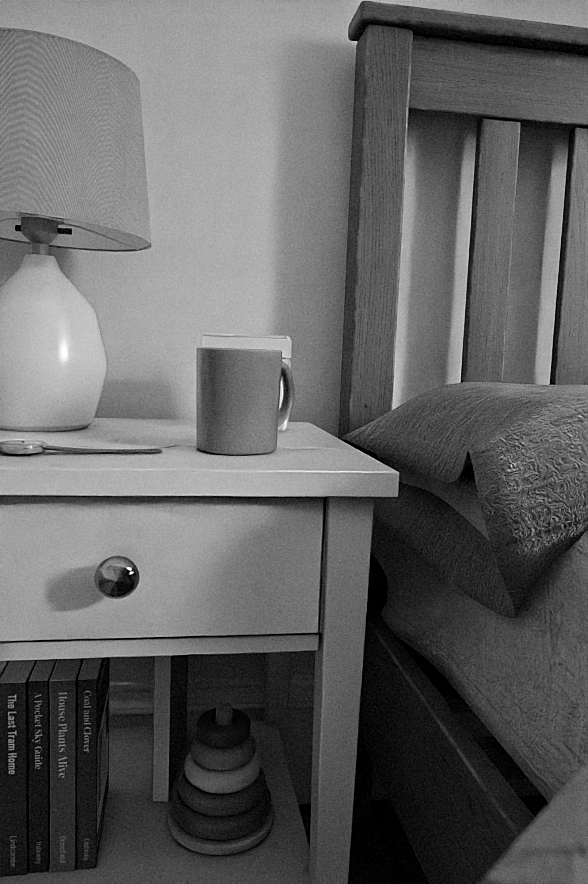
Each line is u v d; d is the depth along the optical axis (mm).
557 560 476
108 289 934
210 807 718
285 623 597
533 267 1025
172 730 807
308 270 973
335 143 959
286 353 820
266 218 956
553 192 1016
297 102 944
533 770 493
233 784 724
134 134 742
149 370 955
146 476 545
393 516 746
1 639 560
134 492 545
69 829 683
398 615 788
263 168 947
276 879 688
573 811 115
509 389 648
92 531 562
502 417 573
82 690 669
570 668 451
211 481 553
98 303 934
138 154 751
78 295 774
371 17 851
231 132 935
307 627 600
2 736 661
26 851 678
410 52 872
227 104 930
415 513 715
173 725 813
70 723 671
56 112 671
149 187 927
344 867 634
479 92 907
